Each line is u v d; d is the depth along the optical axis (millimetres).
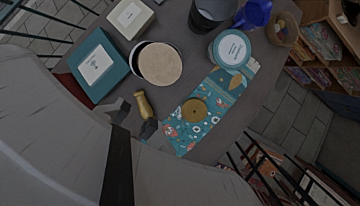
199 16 265
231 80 386
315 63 736
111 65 309
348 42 394
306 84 1034
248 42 310
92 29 383
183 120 321
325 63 617
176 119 320
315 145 835
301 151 812
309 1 659
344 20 399
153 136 75
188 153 277
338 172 516
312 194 429
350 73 483
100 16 405
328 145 776
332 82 764
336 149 681
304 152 805
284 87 1113
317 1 576
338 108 836
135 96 305
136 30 348
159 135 74
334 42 557
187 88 365
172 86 361
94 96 266
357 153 510
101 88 280
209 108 345
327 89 766
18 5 173
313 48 646
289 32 466
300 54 814
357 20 455
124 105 83
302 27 662
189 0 472
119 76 303
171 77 284
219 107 348
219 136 311
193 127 315
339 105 790
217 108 346
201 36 431
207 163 267
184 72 382
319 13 507
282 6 526
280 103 1042
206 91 365
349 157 538
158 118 316
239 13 386
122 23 348
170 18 439
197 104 328
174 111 330
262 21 386
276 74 410
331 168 584
